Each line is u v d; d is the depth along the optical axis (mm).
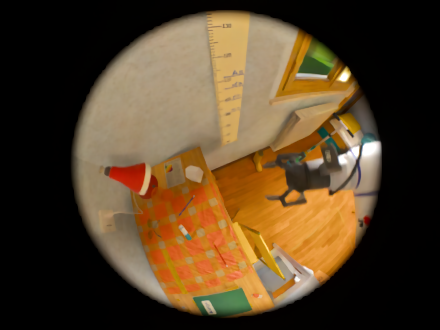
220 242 471
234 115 582
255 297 330
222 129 658
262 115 691
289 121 852
